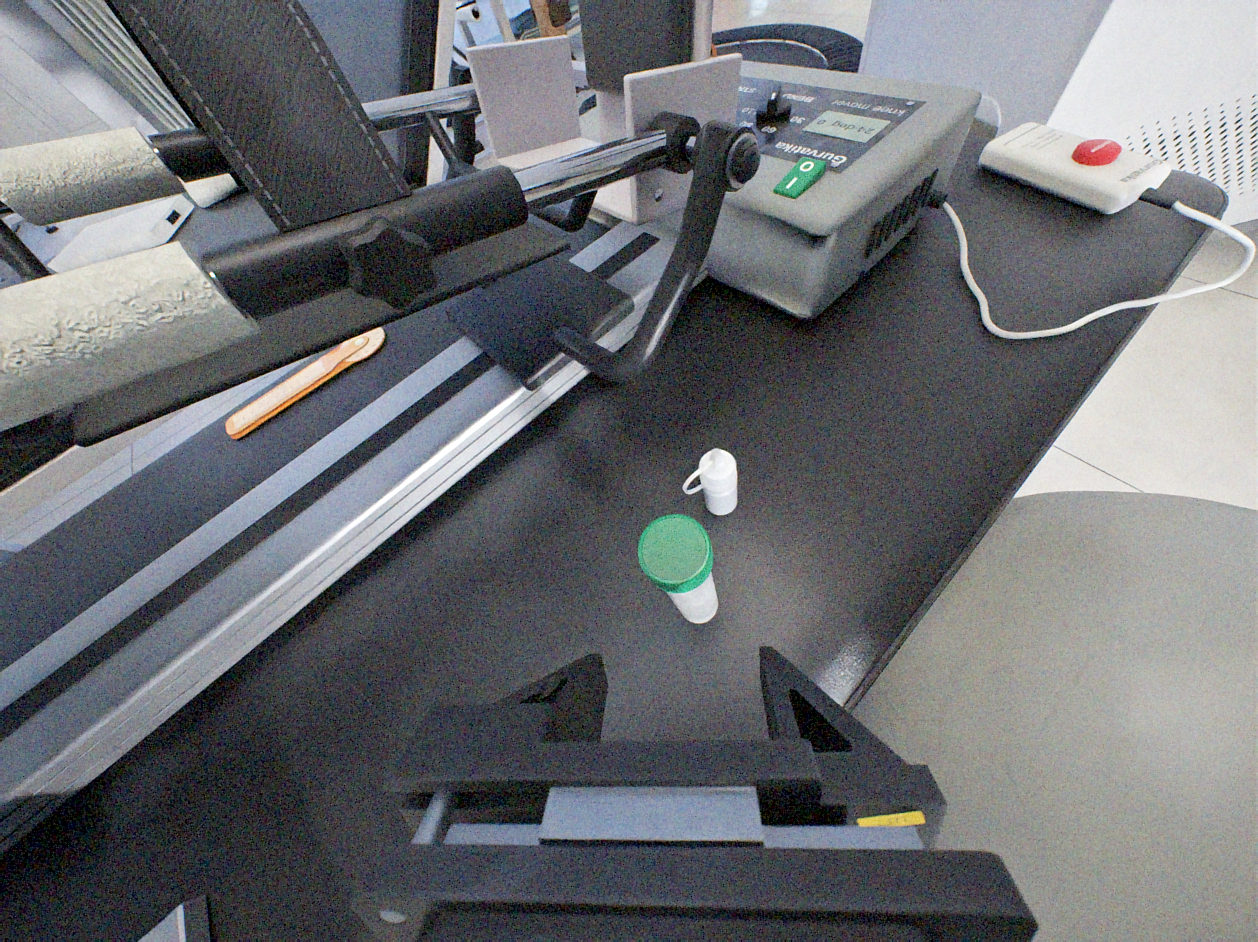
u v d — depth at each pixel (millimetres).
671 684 256
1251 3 514
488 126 341
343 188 154
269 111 141
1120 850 235
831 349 363
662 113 231
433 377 366
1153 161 364
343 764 269
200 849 261
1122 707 251
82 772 271
